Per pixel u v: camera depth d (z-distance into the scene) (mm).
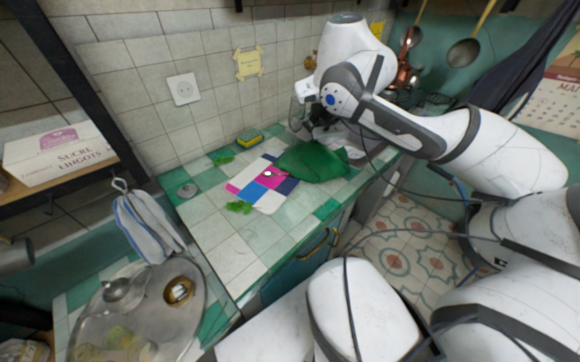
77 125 467
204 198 635
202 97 678
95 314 594
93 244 695
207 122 738
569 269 223
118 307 607
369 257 1363
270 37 734
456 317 211
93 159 447
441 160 351
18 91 421
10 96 417
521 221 276
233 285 447
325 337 199
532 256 253
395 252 1388
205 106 701
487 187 334
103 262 756
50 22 404
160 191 765
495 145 308
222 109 752
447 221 1570
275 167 738
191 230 550
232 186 670
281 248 511
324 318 206
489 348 183
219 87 700
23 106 435
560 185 293
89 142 427
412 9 1158
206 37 594
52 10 398
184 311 663
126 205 457
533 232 263
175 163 735
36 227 561
